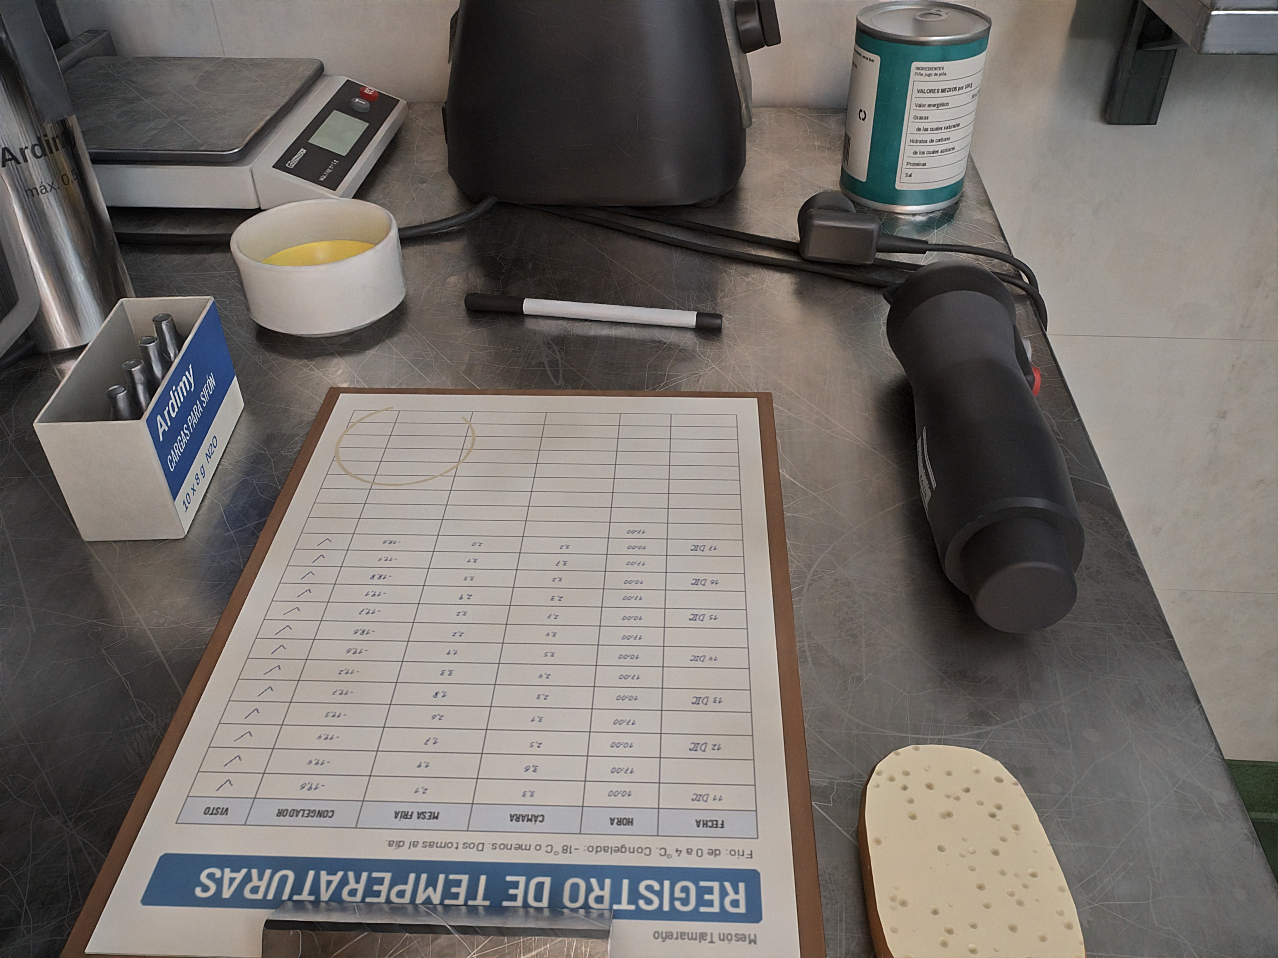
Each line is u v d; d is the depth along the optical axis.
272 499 0.497
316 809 0.362
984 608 0.407
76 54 0.845
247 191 0.718
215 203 0.725
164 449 0.457
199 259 0.686
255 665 0.412
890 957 0.310
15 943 0.331
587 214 0.731
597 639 0.421
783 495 0.495
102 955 0.324
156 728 0.394
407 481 0.500
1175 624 1.220
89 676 0.414
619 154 0.703
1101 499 0.490
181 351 0.480
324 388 0.569
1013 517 0.409
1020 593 0.401
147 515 0.467
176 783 0.371
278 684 0.405
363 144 0.779
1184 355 1.013
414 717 0.392
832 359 0.585
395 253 0.609
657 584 0.444
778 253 0.683
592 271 0.667
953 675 0.410
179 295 0.649
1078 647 0.420
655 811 0.360
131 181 0.719
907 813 0.346
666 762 0.375
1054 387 0.561
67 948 0.326
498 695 0.400
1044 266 0.969
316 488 0.496
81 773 0.379
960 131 0.701
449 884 0.340
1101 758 0.379
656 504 0.485
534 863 0.345
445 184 0.773
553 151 0.705
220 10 0.885
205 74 0.819
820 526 0.478
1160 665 0.412
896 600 0.441
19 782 0.377
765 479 0.499
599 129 0.695
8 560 0.467
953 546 0.420
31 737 0.392
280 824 0.358
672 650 0.416
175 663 0.419
